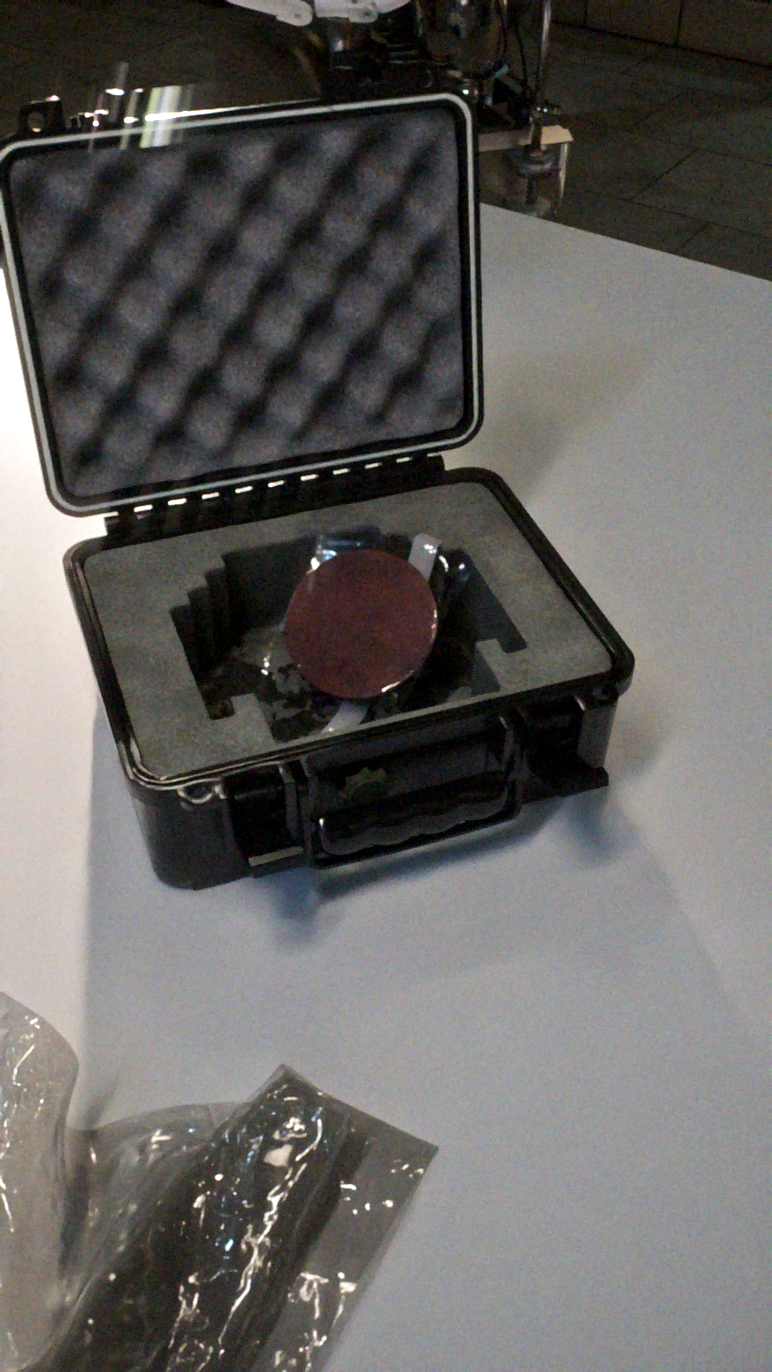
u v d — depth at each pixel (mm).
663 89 3653
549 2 2155
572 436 874
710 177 3197
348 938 575
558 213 2471
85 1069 526
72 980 557
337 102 614
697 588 758
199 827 564
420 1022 545
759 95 3633
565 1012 549
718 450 864
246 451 685
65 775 644
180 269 628
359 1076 526
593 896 594
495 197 2405
